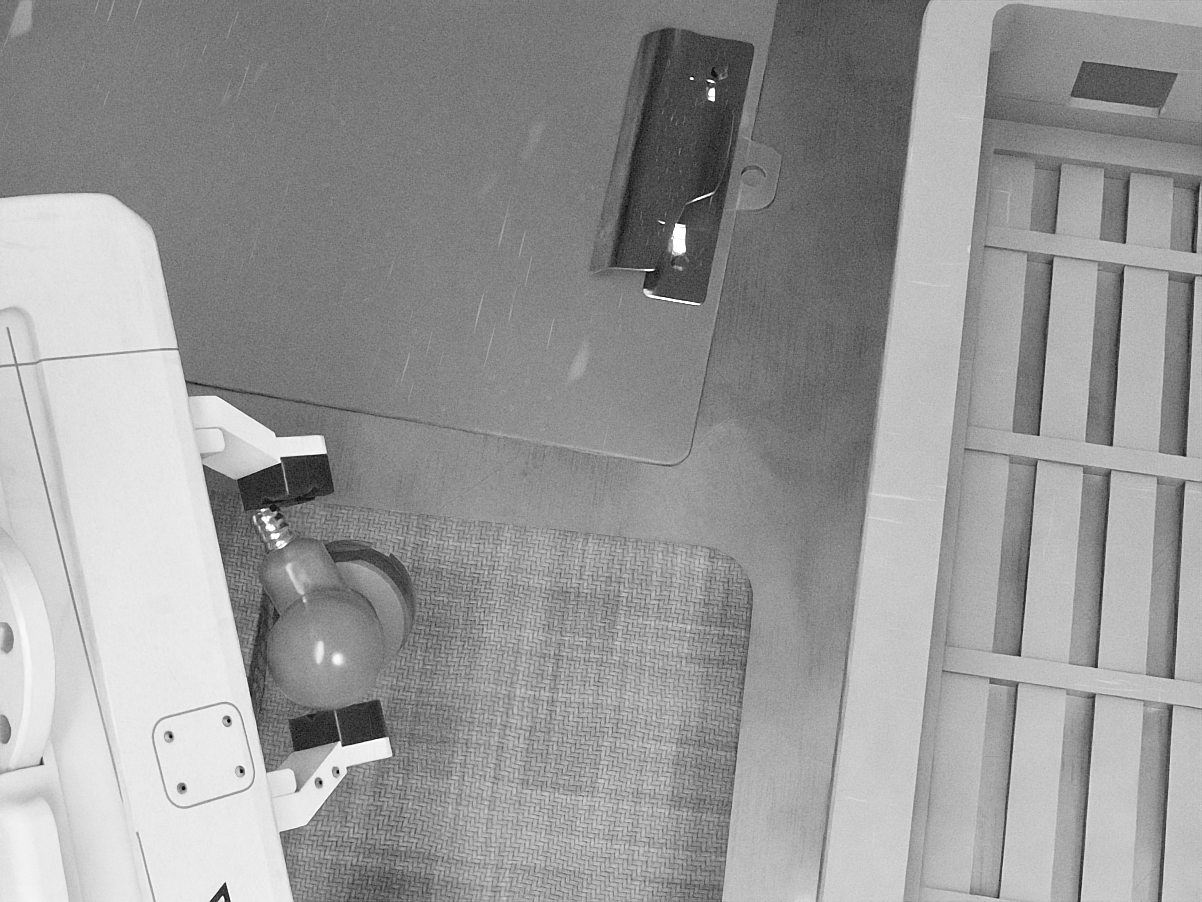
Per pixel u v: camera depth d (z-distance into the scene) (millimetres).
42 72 723
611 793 615
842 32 726
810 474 657
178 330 680
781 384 670
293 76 720
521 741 622
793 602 640
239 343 678
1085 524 648
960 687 621
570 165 702
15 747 394
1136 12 633
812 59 721
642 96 705
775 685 629
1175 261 677
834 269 687
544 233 692
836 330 678
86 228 443
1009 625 635
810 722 624
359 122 711
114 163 707
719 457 660
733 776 616
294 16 730
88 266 441
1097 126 692
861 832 531
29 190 703
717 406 668
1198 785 607
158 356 449
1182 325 676
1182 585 633
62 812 401
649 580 642
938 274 597
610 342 675
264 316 681
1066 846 607
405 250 690
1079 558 644
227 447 476
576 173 701
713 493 655
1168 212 687
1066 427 655
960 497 646
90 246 443
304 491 483
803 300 683
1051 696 619
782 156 705
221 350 677
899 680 548
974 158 613
